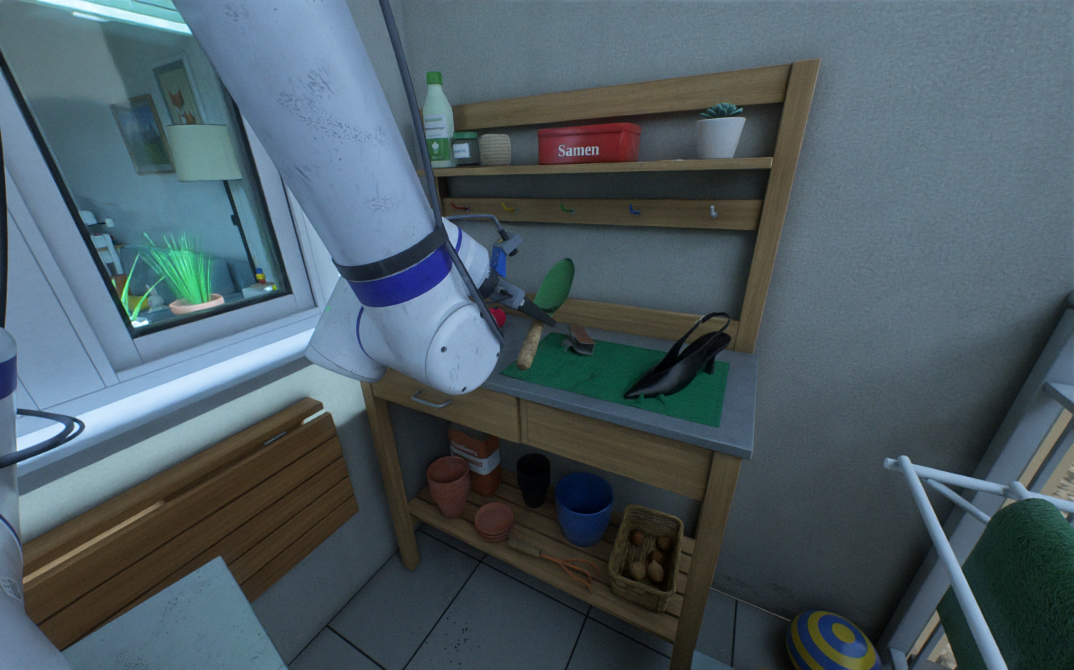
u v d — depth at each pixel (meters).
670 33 0.796
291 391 0.986
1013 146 0.639
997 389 0.761
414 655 1.135
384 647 1.155
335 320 0.475
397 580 1.343
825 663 0.948
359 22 0.971
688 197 0.891
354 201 0.295
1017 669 0.275
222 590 0.425
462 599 1.277
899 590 0.997
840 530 1.011
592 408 0.723
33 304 0.648
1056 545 0.274
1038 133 0.622
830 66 0.705
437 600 1.277
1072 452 0.755
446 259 0.372
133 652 0.372
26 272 0.636
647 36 0.816
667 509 1.252
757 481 1.070
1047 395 0.695
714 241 0.900
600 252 1.039
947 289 0.742
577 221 1.002
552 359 0.909
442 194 1.171
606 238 1.017
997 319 0.725
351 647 1.158
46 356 0.671
